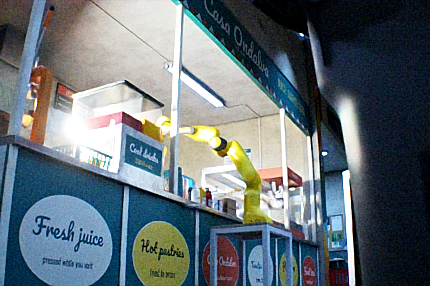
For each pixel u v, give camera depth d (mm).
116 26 4156
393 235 766
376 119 840
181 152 6770
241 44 4032
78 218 1923
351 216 1810
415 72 770
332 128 7040
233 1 4029
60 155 1848
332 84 962
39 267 1674
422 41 762
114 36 4323
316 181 5581
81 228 1929
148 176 2490
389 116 813
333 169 8926
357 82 896
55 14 3925
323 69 991
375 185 821
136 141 2438
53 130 4076
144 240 2328
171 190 2684
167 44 4486
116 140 2340
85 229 1951
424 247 705
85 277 1894
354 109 900
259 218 2790
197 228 2827
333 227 8692
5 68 3962
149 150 2537
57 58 4701
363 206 850
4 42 3980
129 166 2350
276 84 4777
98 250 2002
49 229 1760
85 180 2005
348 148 926
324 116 6693
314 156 5693
